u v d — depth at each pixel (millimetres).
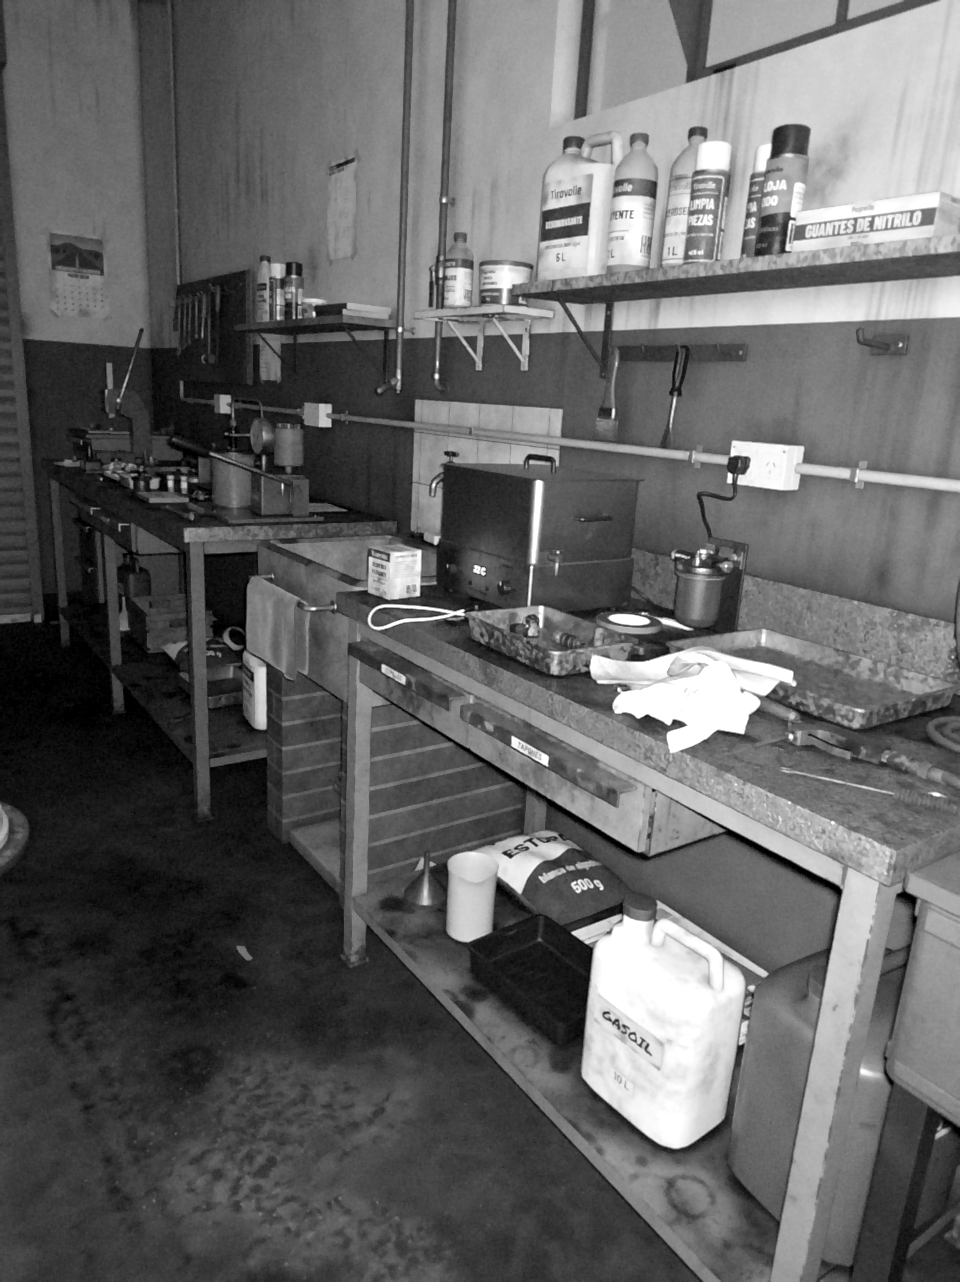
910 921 1531
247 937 2157
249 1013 1896
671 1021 1333
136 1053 1766
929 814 970
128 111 4512
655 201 1700
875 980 975
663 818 1231
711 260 1549
